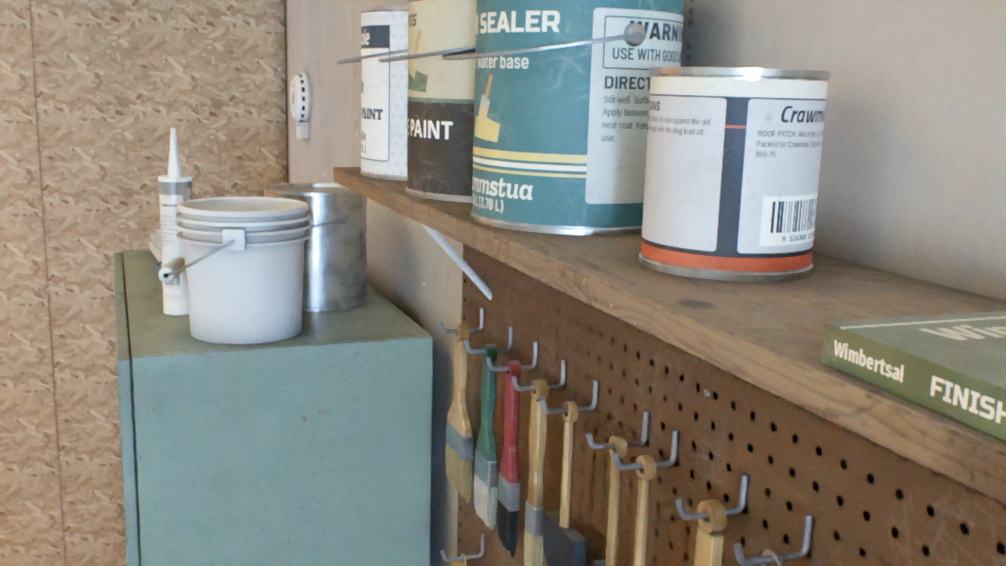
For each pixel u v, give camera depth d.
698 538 0.764
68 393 2.731
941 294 0.572
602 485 0.994
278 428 1.421
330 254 1.610
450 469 1.343
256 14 2.715
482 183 0.801
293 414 1.425
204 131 2.726
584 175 0.754
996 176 0.563
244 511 1.427
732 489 0.781
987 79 0.566
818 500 0.684
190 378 1.362
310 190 1.667
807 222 0.606
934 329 0.408
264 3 2.717
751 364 0.451
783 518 0.722
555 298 1.081
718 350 0.475
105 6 2.578
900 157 0.631
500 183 0.781
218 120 2.733
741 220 0.587
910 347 0.378
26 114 2.561
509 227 0.779
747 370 0.454
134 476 1.367
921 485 0.595
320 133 2.372
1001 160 0.559
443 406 1.558
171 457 1.374
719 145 0.582
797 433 0.702
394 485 1.503
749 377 0.452
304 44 2.511
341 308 1.636
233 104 2.739
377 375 1.459
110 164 2.656
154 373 1.343
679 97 0.592
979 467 0.333
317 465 1.453
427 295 1.611
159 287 1.767
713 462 0.804
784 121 0.578
